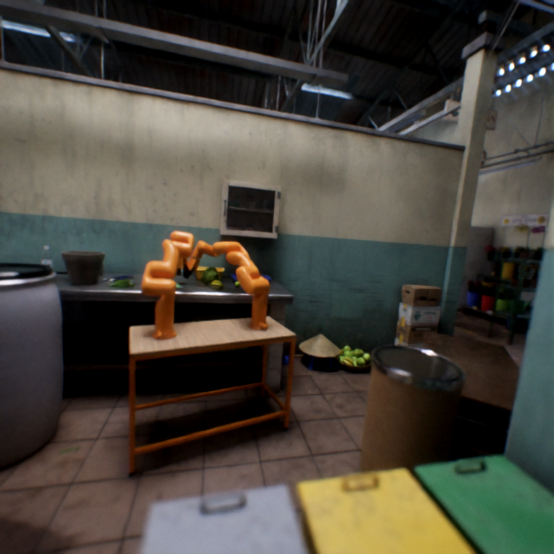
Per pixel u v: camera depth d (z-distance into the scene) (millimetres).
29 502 1230
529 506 781
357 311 3063
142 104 2328
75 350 2149
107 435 1651
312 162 2719
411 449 1269
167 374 2386
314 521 695
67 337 2376
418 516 728
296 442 1710
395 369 1313
